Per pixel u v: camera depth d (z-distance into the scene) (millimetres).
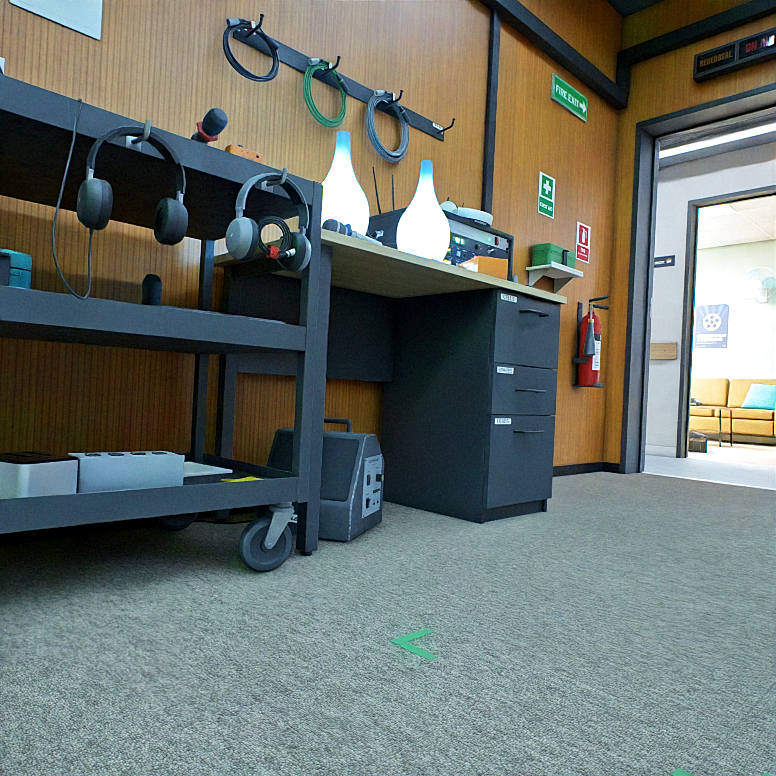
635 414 3648
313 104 2055
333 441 1739
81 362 1616
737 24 3217
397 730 746
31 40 1513
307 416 1378
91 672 855
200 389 1737
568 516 2186
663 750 731
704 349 8242
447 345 2114
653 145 3704
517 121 2968
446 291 2097
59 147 1097
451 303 2109
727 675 946
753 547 1837
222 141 1881
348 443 1723
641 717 806
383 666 919
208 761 667
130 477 1214
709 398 7882
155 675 856
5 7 1472
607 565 1552
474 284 1941
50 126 1006
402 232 1824
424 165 1858
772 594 1375
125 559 1400
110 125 1063
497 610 1184
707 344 8214
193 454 1735
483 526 1946
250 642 981
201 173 1196
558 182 3246
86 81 1604
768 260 7734
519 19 2851
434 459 2137
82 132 1032
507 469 2042
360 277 1917
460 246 2186
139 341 1317
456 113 2648
